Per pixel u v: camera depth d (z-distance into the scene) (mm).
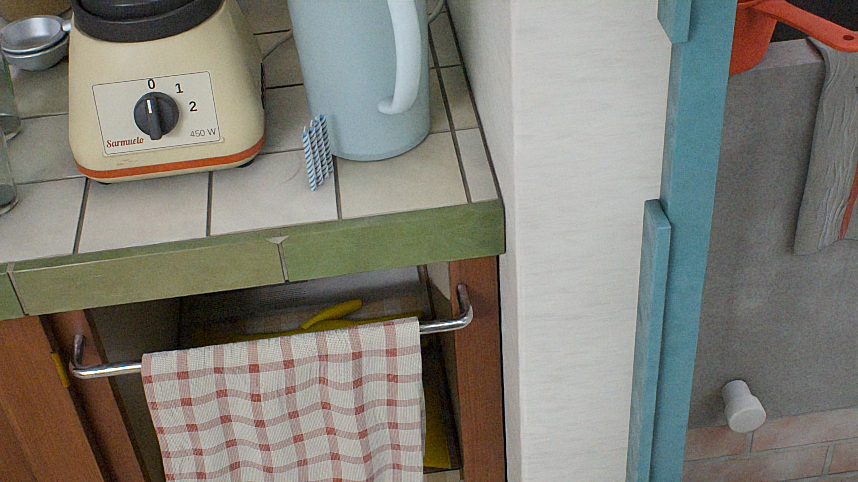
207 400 1035
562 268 933
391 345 1021
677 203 871
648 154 869
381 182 987
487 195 963
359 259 967
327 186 988
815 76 1137
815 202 1227
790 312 1354
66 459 1113
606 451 1090
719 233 1258
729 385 1412
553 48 800
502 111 891
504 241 974
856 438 1583
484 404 1167
